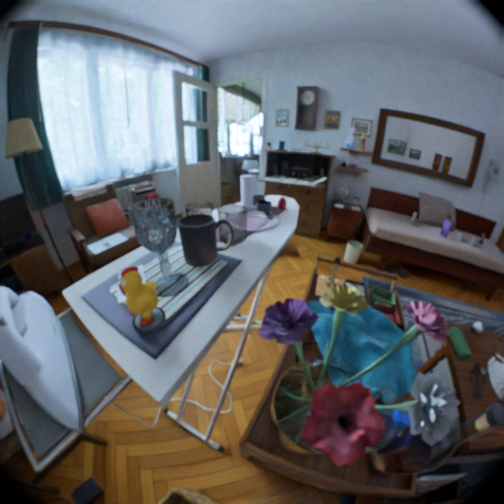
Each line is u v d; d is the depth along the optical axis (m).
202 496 0.381
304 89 1.894
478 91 0.950
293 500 0.393
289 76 1.974
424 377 0.104
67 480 0.289
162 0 0.859
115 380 0.186
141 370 0.197
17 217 0.956
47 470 0.228
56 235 1.466
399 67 1.343
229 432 0.661
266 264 0.419
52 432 0.104
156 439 0.592
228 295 0.330
